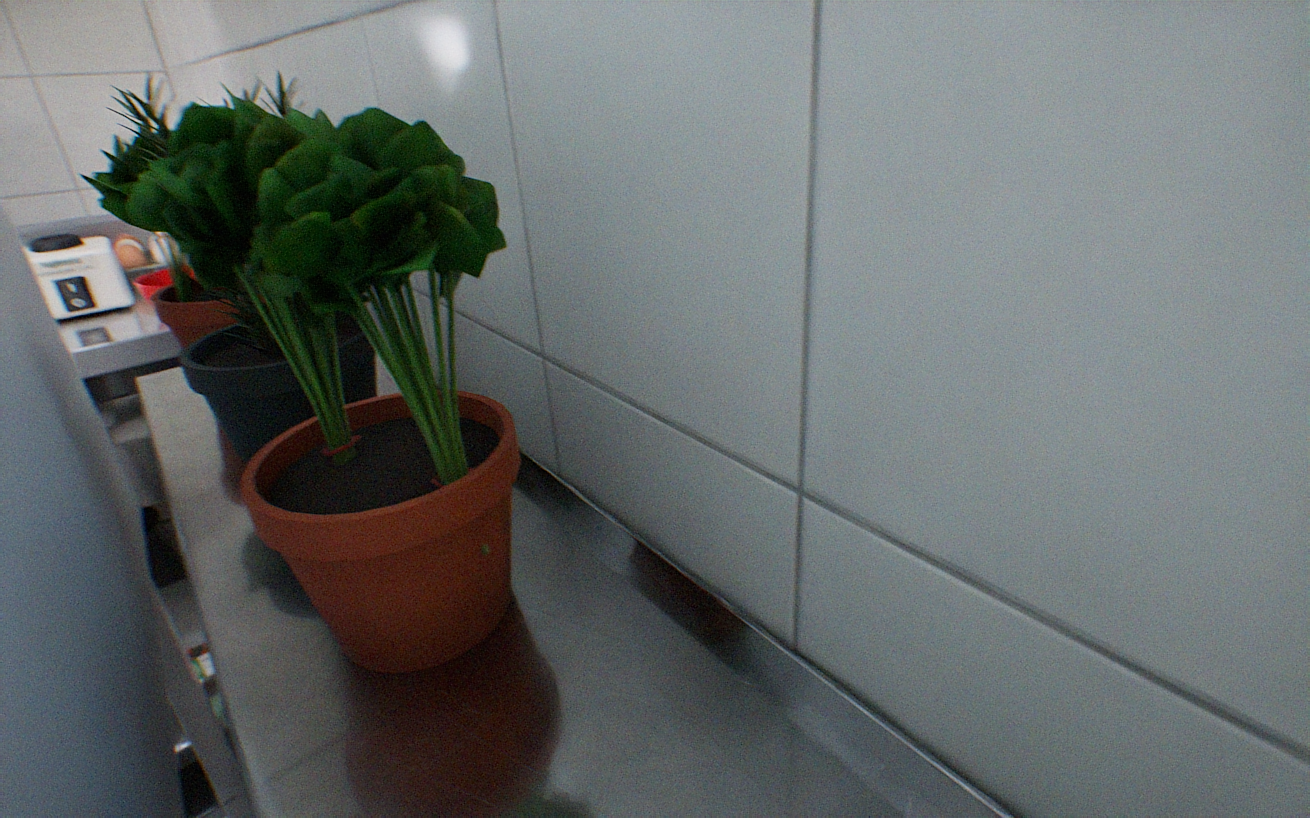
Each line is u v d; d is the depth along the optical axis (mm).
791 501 273
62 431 524
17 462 377
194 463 512
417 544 279
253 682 319
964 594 221
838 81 200
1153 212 150
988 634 218
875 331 216
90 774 308
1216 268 144
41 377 522
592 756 276
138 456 942
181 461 516
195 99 1142
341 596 292
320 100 599
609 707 297
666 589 363
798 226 228
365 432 356
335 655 332
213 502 462
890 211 199
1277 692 159
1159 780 188
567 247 348
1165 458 163
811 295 232
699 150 253
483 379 498
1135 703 187
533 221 368
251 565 398
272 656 334
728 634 328
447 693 308
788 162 223
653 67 259
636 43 262
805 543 274
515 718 295
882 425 226
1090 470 177
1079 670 197
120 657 440
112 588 492
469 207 281
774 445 271
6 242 588
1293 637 153
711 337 281
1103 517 178
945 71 175
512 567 386
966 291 189
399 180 254
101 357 866
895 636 251
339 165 243
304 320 282
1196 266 147
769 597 305
